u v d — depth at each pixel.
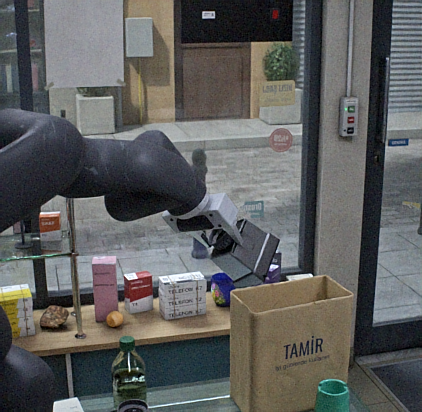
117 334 2.695
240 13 2.779
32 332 2.683
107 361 2.692
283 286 1.390
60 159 0.790
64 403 1.369
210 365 2.811
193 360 2.785
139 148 0.965
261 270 1.224
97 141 0.952
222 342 2.795
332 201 3.091
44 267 2.905
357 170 3.079
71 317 2.833
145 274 2.874
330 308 1.314
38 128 0.777
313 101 2.995
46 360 2.608
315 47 2.929
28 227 2.641
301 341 1.310
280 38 2.849
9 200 0.742
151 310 2.898
